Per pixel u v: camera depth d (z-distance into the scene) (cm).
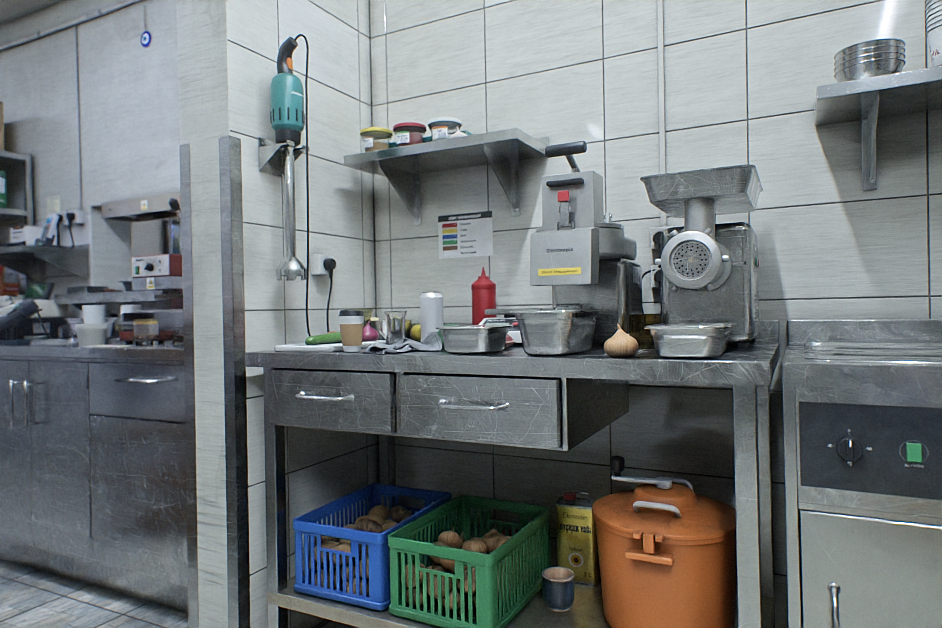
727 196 141.3
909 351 134.0
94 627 207.2
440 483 223.5
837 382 109.1
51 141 328.8
